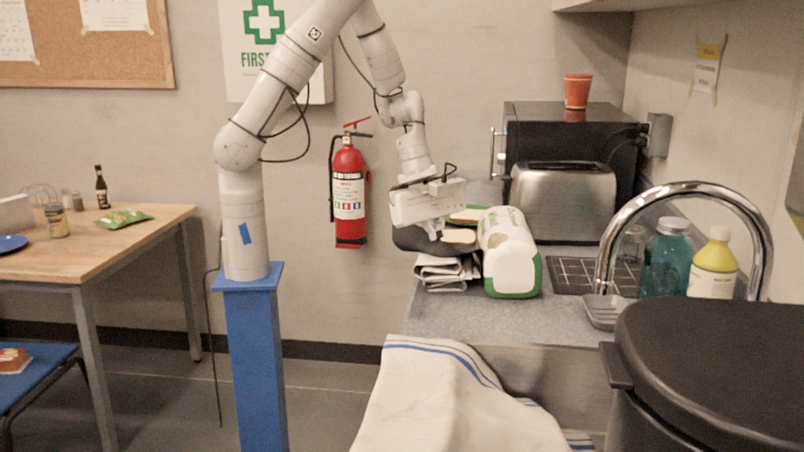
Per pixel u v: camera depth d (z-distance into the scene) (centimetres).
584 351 102.2
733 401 34.0
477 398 95.0
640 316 44.0
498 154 179.3
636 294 123.2
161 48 231.6
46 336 287.1
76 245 203.3
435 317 114.3
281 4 207.2
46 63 240.5
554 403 106.4
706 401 34.0
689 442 34.5
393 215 127.4
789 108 95.6
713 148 127.2
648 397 36.6
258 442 139.3
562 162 157.4
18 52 240.6
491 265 119.1
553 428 92.3
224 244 124.8
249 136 115.6
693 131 139.9
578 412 106.3
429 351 101.1
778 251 97.4
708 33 133.1
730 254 99.5
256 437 138.8
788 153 95.6
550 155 172.7
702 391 35.0
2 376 178.0
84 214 237.1
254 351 131.4
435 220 134.0
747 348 39.6
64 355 189.5
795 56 94.7
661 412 35.5
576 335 107.5
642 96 187.6
